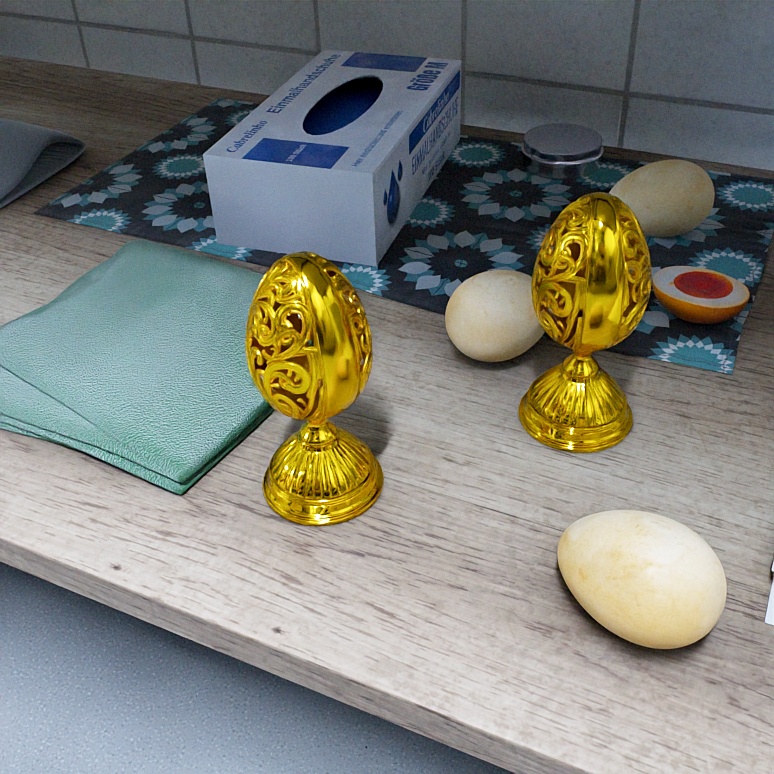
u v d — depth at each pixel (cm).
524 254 63.1
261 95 88.9
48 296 61.0
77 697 62.3
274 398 39.7
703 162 73.9
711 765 33.7
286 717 60.6
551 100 81.8
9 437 49.6
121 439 47.4
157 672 63.7
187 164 76.6
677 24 73.7
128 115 85.9
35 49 104.8
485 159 75.5
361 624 39.2
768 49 71.9
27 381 51.6
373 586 40.8
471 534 43.0
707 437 47.8
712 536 42.4
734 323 55.8
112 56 100.6
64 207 71.1
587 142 71.9
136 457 46.7
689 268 56.8
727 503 44.1
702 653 37.5
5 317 59.1
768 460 46.3
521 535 42.9
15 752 59.2
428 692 36.4
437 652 37.9
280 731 59.8
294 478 43.5
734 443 47.4
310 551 42.5
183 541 43.2
